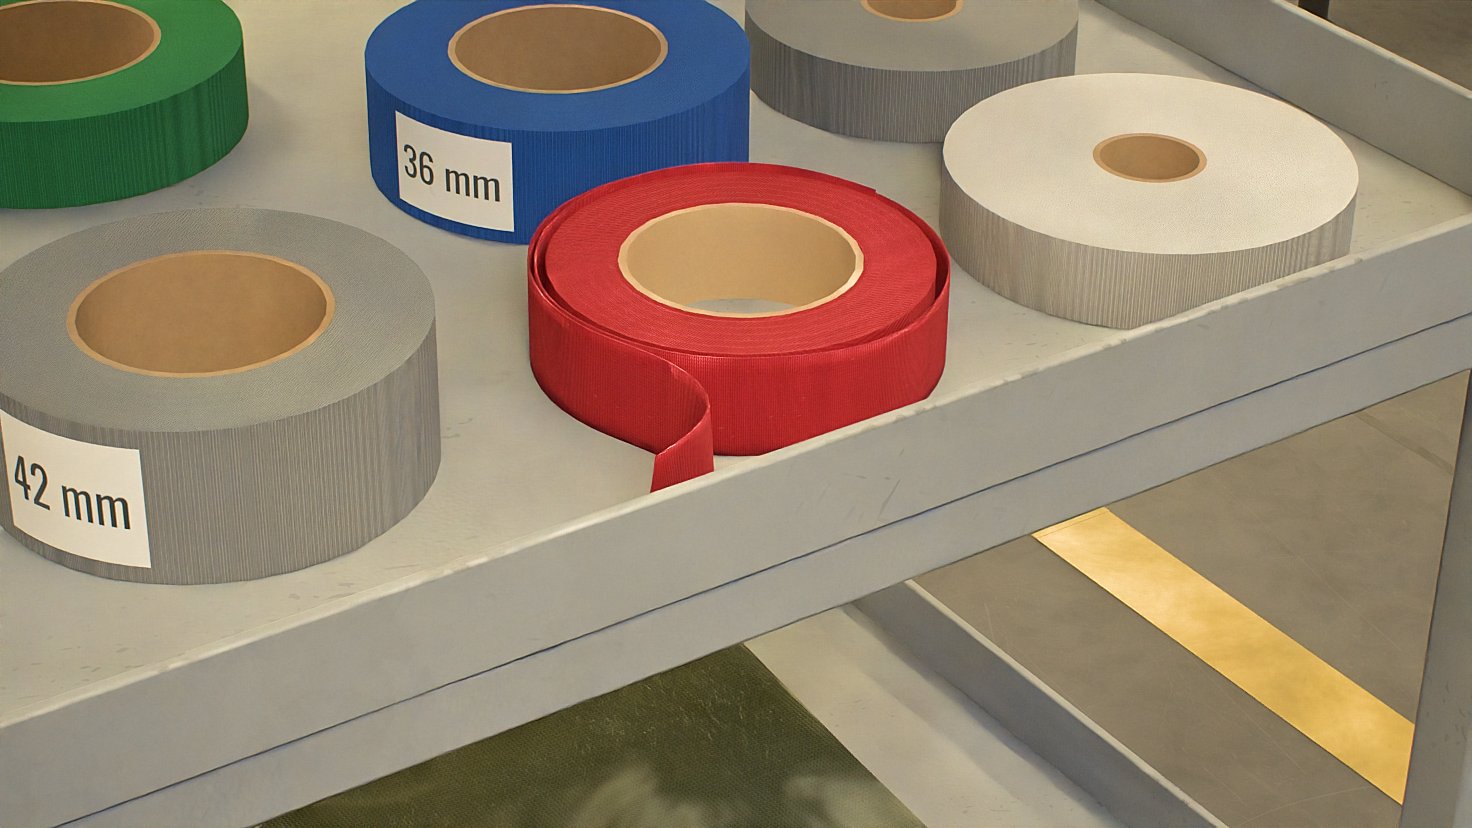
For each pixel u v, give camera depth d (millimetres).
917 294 778
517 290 835
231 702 643
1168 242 813
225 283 765
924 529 744
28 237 858
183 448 690
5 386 703
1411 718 1481
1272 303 780
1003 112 881
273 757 657
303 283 754
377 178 885
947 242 856
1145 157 872
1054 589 1574
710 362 747
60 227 863
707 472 732
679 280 824
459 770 1135
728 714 1168
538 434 769
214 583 709
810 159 908
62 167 867
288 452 698
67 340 722
